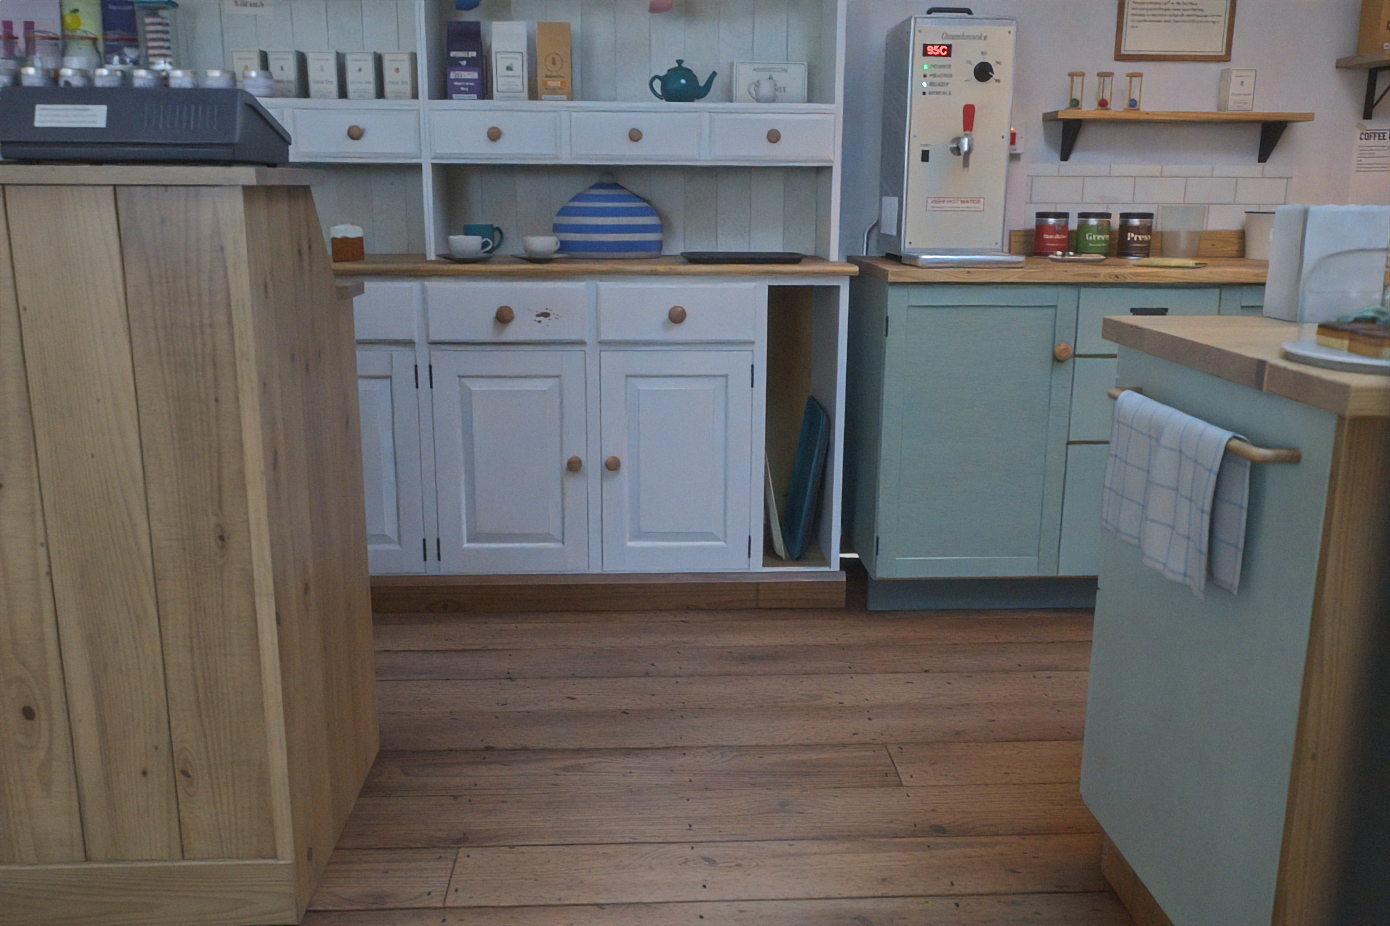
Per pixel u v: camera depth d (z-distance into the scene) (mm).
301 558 1794
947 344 2907
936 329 2897
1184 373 1584
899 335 2889
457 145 2992
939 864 1947
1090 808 1920
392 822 2065
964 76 2954
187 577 1656
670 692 2605
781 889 1875
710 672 2716
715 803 2136
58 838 1736
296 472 1770
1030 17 3273
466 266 2880
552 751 2330
